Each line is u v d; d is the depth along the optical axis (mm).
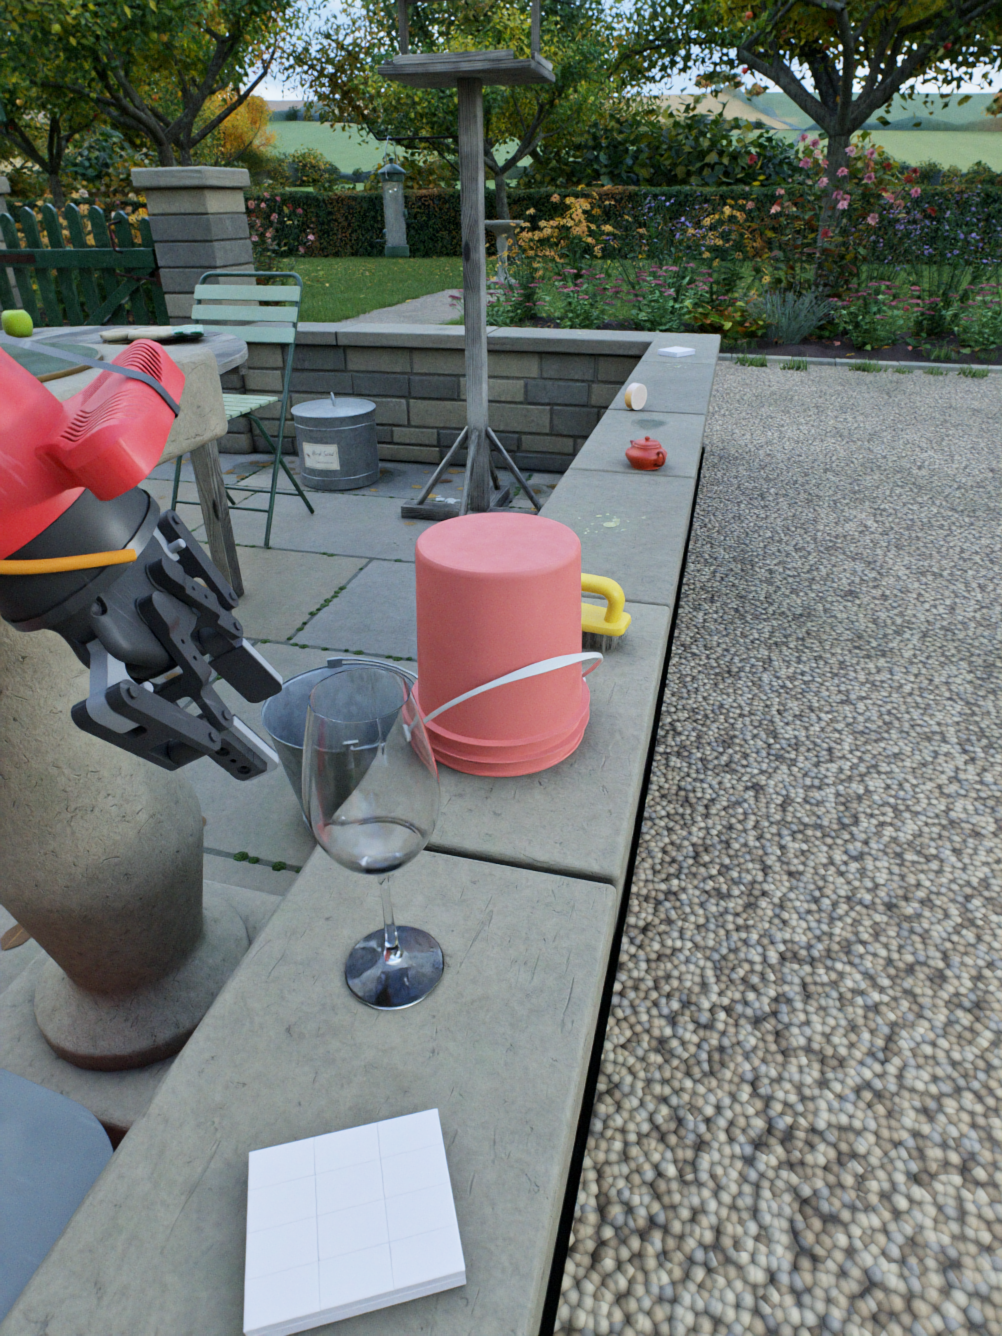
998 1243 800
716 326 5547
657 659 924
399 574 2511
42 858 826
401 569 2545
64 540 289
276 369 3535
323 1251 385
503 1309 379
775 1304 757
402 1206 403
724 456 3301
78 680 800
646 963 1107
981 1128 901
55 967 1038
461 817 688
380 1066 489
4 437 268
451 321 7006
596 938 575
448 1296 383
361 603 2331
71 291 3605
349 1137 434
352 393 3497
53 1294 383
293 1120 459
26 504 277
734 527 2582
